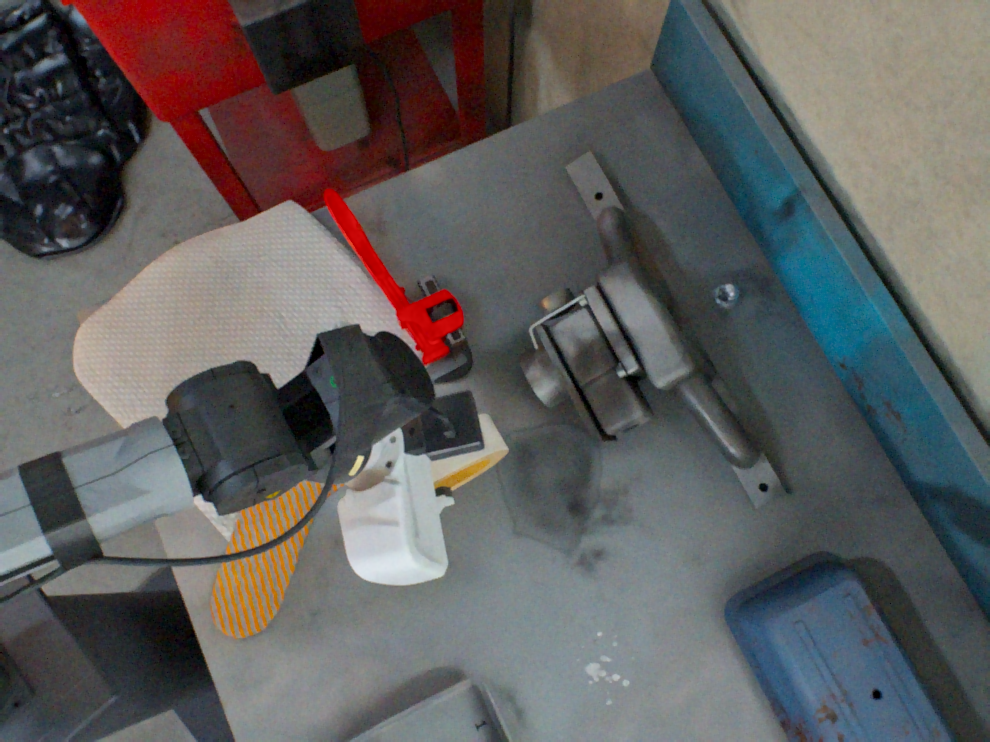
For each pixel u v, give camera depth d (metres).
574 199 0.834
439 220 0.827
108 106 1.771
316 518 0.748
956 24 0.526
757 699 0.711
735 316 0.803
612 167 0.844
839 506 0.755
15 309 1.692
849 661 0.657
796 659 0.657
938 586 0.737
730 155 0.793
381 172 1.548
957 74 0.543
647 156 0.848
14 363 1.662
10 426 1.628
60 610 0.738
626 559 0.741
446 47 1.864
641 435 0.771
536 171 0.842
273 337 0.792
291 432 0.446
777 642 0.663
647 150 0.849
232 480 0.412
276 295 0.803
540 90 1.381
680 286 0.810
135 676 0.814
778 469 0.764
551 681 0.714
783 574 0.734
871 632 0.661
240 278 0.806
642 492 0.757
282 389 0.475
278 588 0.729
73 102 1.749
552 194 0.835
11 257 1.722
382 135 1.569
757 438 0.771
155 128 1.804
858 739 0.640
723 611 0.730
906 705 0.647
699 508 0.754
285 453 0.425
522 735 0.702
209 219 1.748
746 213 0.814
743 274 0.814
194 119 1.116
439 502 0.633
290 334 0.793
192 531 0.744
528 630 0.724
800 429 0.774
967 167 0.570
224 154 1.248
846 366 0.763
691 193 0.837
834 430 0.774
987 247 0.585
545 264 0.815
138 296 0.802
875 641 0.659
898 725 0.644
